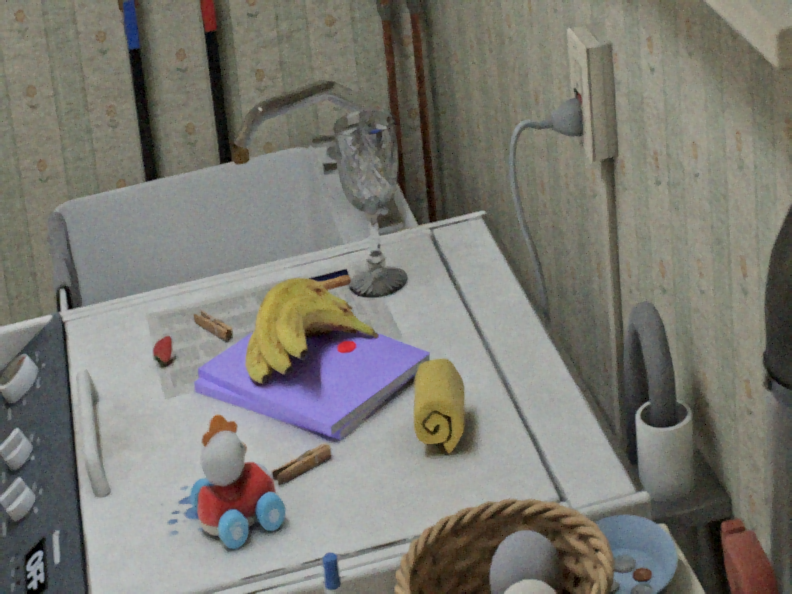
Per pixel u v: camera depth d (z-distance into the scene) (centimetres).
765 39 103.1
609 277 229.9
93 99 316.3
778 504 144.6
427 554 176.9
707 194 191.5
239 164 281.5
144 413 222.3
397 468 203.2
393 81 318.6
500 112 284.2
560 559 177.5
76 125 317.0
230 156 317.8
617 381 233.2
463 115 312.8
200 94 319.0
